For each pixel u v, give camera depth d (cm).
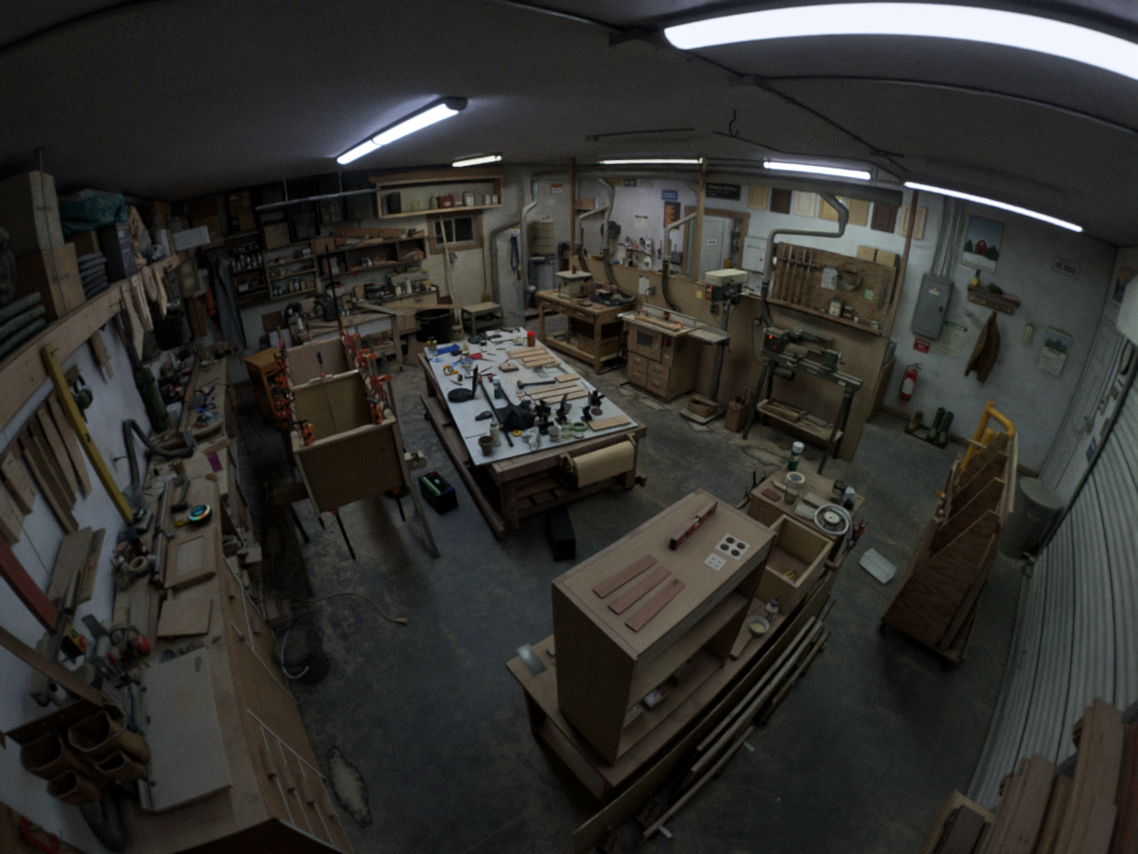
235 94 99.6
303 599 262.6
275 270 543.4
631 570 112.5
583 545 321.7
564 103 194.6
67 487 129.5
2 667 50.7
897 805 139.9
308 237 526.0
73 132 66.5
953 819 92.5
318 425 307.3
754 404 436.3
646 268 550.2
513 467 284.5
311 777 145.0
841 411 366.9
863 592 268.0
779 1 60.8
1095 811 32.1
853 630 241.7
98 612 126.1
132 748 48.6
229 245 486.2
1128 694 64.1
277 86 104.9
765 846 138.2
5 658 54.0
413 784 167.6
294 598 262.2
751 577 133.8
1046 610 180.9
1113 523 138.8
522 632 254.5
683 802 141.5
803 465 408.0
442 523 339.4
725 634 151.2
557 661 127.7
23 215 65.1
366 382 292.1
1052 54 38.1
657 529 126.6
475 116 222.1
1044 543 238.4
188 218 419.4
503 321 747.9
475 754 185.4
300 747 157.0
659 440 450.0
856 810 144.0
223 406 324.2
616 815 133.7
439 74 128.3
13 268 61.5
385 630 248.9
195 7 42.0
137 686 98.7
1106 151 63.9
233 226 463.5
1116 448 165.1
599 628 97.4
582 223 848.1
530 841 147.8
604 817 123.2
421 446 437.1
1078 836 30.6
